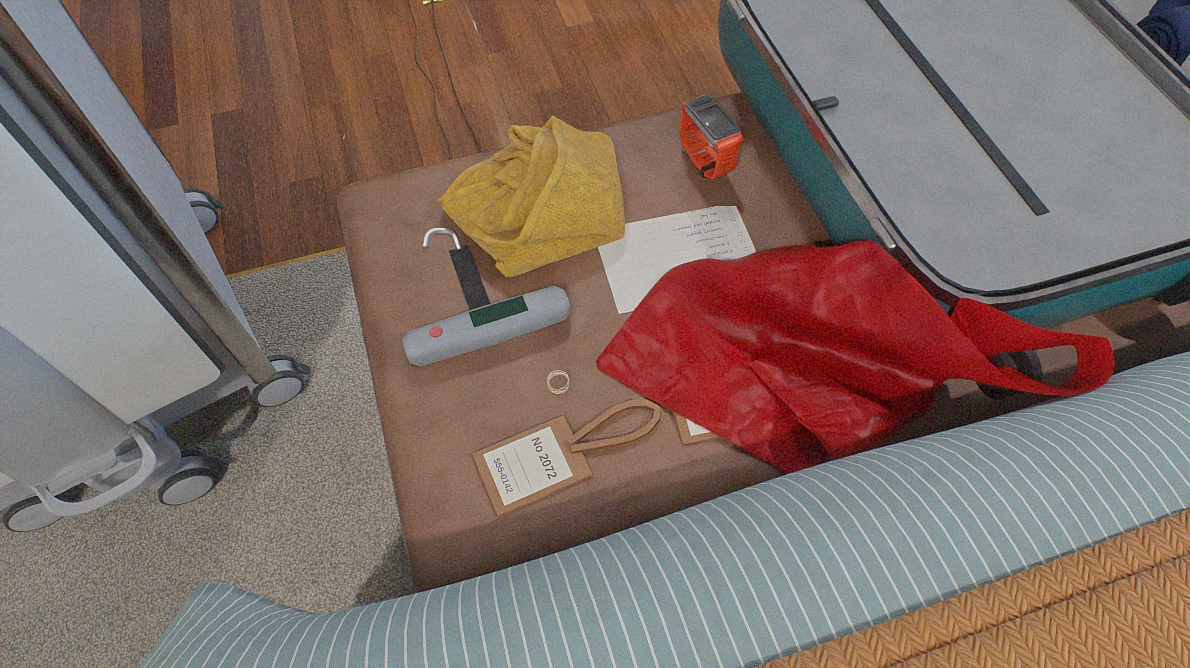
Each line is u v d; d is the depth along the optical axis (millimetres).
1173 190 662
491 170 780
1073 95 722
